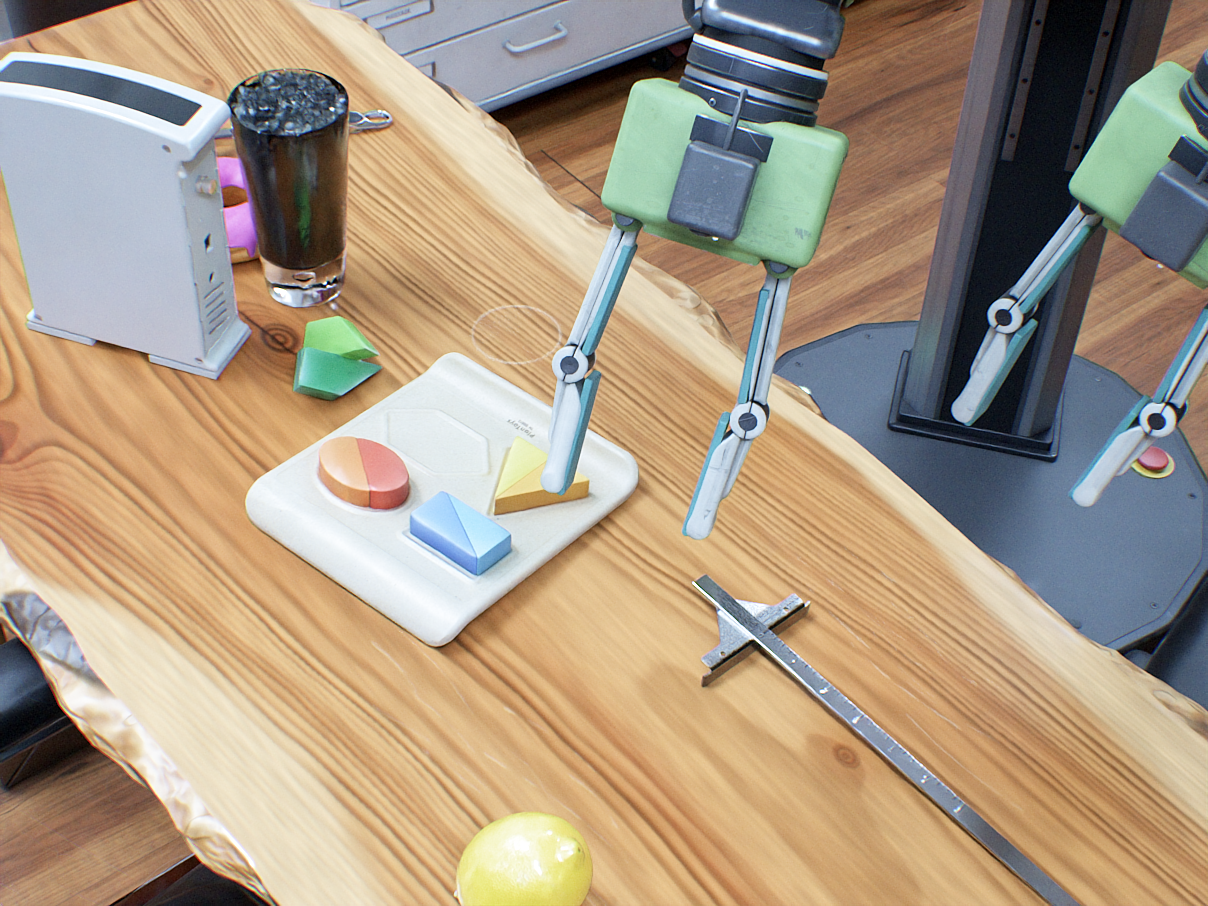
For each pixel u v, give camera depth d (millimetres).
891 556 1129
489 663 1055
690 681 1051
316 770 996
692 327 1280
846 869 964
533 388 1227
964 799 1000
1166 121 782
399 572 1075
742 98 783
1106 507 1884
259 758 1000
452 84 2617
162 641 1057
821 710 1040
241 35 1532
